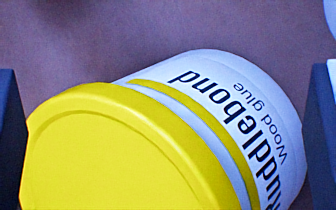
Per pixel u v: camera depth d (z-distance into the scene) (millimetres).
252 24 298
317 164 94
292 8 285
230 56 306
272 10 290
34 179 295
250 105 281
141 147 252
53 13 365
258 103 285
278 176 280
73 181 281
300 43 289
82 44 361
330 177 86
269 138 279
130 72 349
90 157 270
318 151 93
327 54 283
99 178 271
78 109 262
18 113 101
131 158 257
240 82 288
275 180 278
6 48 397
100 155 266
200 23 314
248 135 271
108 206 274
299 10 283
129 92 256
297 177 299
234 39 306
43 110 274
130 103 250
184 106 263
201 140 247
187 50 323
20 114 102
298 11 284
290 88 299
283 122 290
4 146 92
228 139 262
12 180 96
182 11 317
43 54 381
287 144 288
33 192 299
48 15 367
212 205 241
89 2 347
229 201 245
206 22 312
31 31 379
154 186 256
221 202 242
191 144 244
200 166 241
